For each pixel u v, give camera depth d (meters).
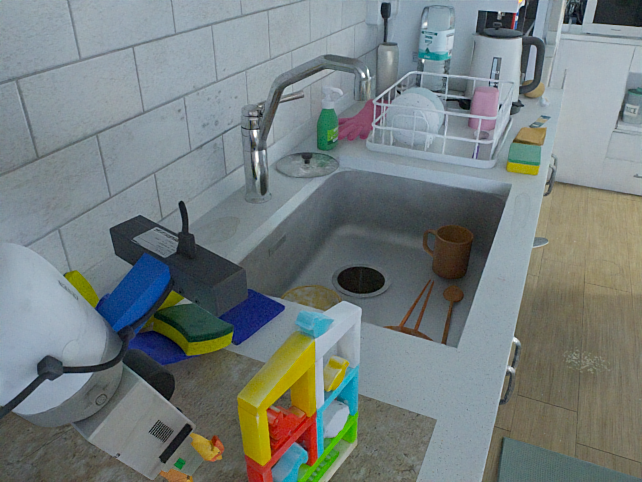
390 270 1.209
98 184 0.763
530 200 1.066
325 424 0.496
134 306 0.362
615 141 2.927
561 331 2.035
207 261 0.370
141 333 0.673
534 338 2.002
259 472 0.419
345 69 0.863
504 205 1.131
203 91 0.942
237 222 0.992
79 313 0.312
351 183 1.294
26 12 0.603
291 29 1.185
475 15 1.611
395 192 1.260
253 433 0.397
